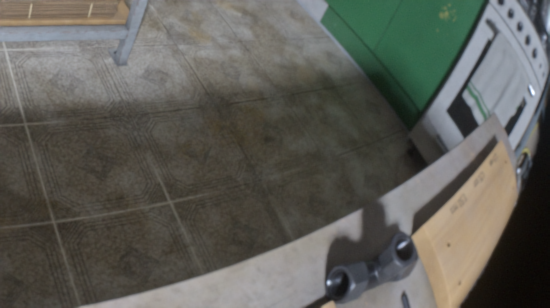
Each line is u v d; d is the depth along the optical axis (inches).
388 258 7.85
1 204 44.28
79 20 60.26
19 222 42.94
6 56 62.54
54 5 58.96
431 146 51.07
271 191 50.23
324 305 8.19
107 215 45.22
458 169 12.69
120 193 47.74
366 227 10.56
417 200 11.41
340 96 67.72
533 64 29.46
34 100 56.92
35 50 64.54
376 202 11.38
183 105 60.57
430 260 8.74
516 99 31.81
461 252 8.25
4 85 58.06
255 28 79.63
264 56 73.07
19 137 51.82
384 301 8.19
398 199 11.48
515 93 32.40
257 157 54.62
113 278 39.26
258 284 9.10
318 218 47.10
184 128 57.14
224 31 76.91
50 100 57.39
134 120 56.97
